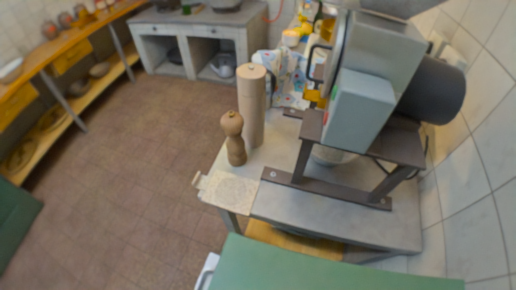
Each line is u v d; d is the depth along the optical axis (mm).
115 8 1731
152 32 1791
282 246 972
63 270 959
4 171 1146
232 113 434
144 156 1555
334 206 493
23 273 875
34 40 1264
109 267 1025
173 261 1092
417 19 662
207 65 2276
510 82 242
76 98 1713
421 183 507
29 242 1022
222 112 1862
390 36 229
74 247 1067
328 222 468
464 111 376
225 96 2002
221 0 1531
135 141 1649
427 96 301
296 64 717
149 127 1749
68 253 1035
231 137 472
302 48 990
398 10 235
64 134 1698
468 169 335
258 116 504
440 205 400
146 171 1471
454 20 422
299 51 969
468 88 367
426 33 589
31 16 1149
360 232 450
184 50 1878
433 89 293
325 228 459
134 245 1130
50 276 914
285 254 267
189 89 2078
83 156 1538
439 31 504
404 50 235
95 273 988
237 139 490
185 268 1072
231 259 262
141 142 1643
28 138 1334
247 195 508
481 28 316
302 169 456
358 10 261
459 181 355
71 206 1248
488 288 196
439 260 341
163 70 2239
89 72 1859
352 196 496
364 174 549
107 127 1752
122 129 1735
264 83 443
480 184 292
